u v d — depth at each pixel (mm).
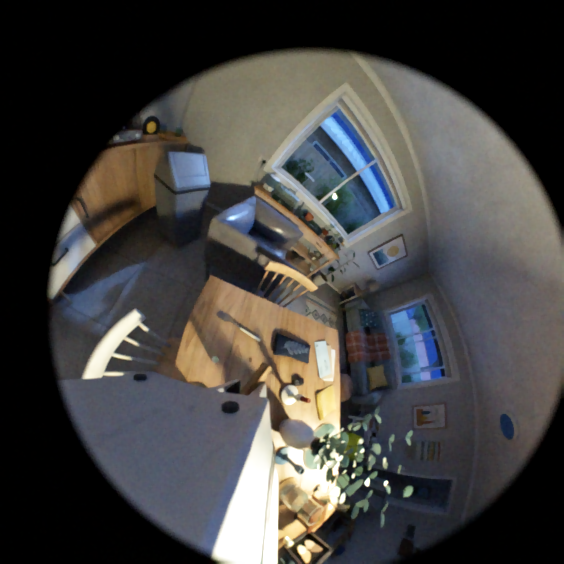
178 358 214
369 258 1975
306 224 1232
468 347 989
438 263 1420
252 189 947
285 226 999
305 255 1717
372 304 2960
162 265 555
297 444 253
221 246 583
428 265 1819
